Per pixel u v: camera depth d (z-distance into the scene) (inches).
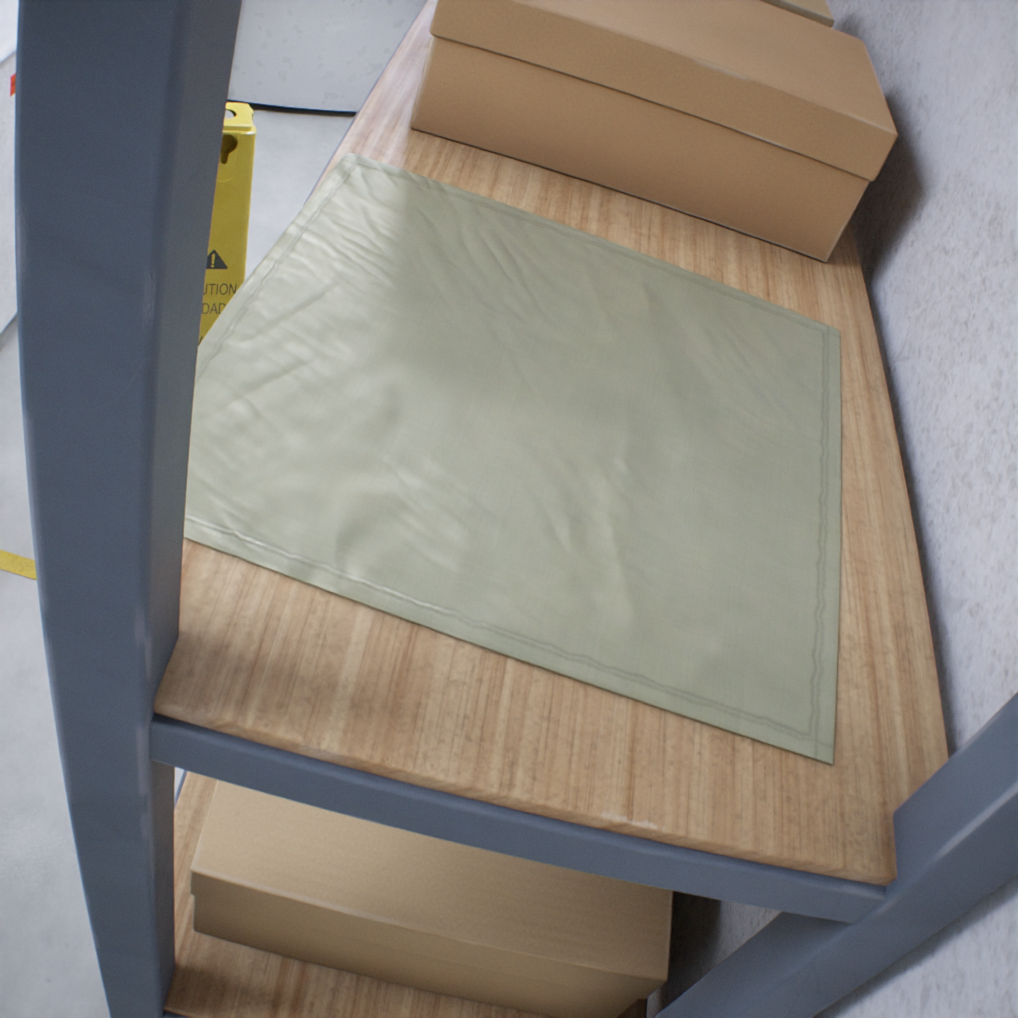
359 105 147.84
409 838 23.21
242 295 18.75
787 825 14.46
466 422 18.05
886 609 17.86
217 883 21.52
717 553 17.59
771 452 19.73
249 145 74.20
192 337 10.10
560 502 17.40
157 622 12.20
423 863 22.89
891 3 30.05
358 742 13.62
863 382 22.28
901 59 28.19
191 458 15.91
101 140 7.52
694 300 22.44
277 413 17.03
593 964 22.29
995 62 21.95
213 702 13.41
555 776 14.07
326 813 23.06
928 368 22.26
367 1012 23.90
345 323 18.93
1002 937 14.16
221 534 15.15
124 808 14.97
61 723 13.50
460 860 23.18
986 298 20.28
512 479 17.45
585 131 23.77
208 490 15.61
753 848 14.08
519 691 14.82
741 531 18.09
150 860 16.22
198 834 25.74
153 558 11.10
